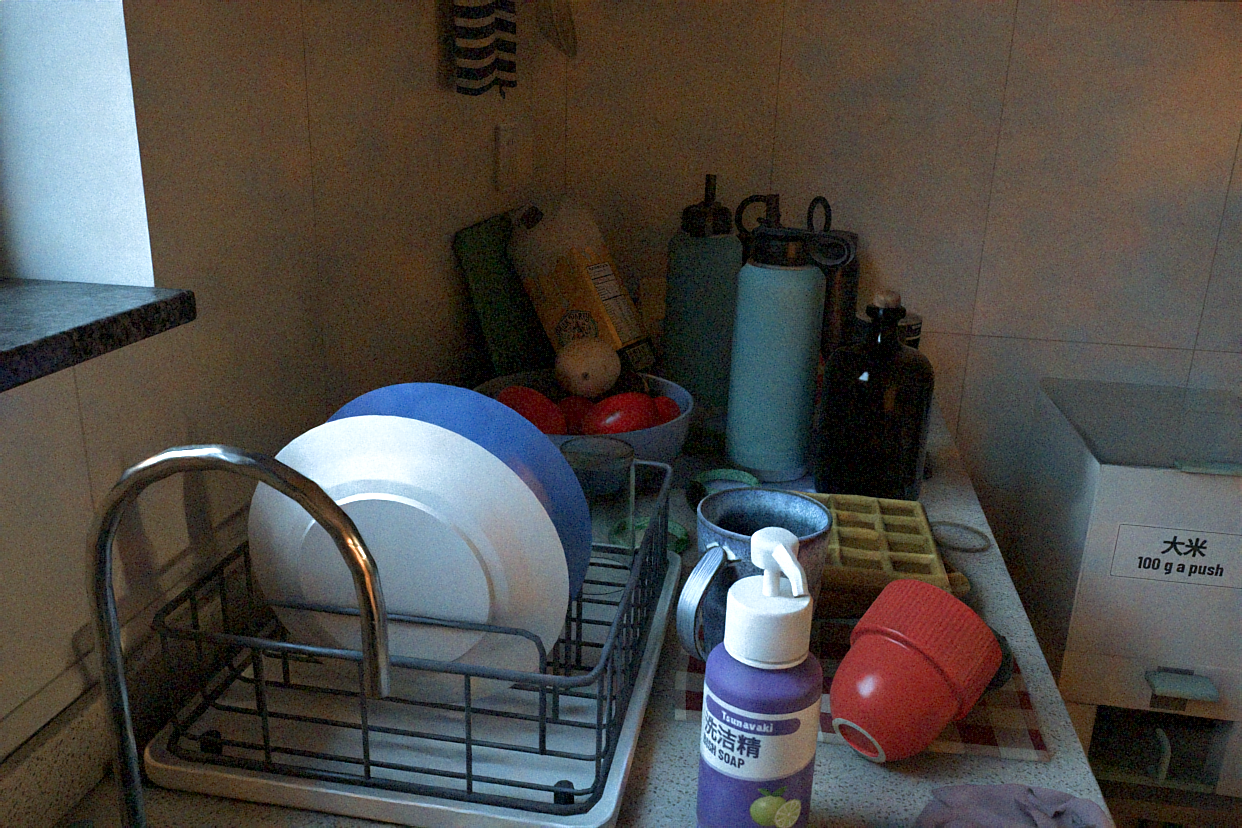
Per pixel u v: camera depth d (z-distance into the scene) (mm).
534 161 1483
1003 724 665
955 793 592
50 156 612
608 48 1417
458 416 621
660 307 1357
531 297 1303
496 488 560
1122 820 1640
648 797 591
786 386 1029
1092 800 600
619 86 1430
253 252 738
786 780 507
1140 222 1365
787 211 1442
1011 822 553
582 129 1457
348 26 859
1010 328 1437
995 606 825
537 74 1445
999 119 1357
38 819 540
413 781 592
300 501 369
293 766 577
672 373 1260
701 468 1101
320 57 815
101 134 602
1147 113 1324
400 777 595
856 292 1356
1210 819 1197
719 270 1206
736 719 500
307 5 787
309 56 797
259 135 733
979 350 1454
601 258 1311
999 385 1464
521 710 662
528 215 1286
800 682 499
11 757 532
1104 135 1341
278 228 771
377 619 380
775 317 1007
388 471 559
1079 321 1417
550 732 641
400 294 1023
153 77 609
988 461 1500
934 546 818
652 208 1474
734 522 730
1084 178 1361
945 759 633
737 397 1056
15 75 600
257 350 755
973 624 618
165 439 651
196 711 623
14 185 622
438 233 1118
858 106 1383
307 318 829
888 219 1421
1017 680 716
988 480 1509
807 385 1040
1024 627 794
